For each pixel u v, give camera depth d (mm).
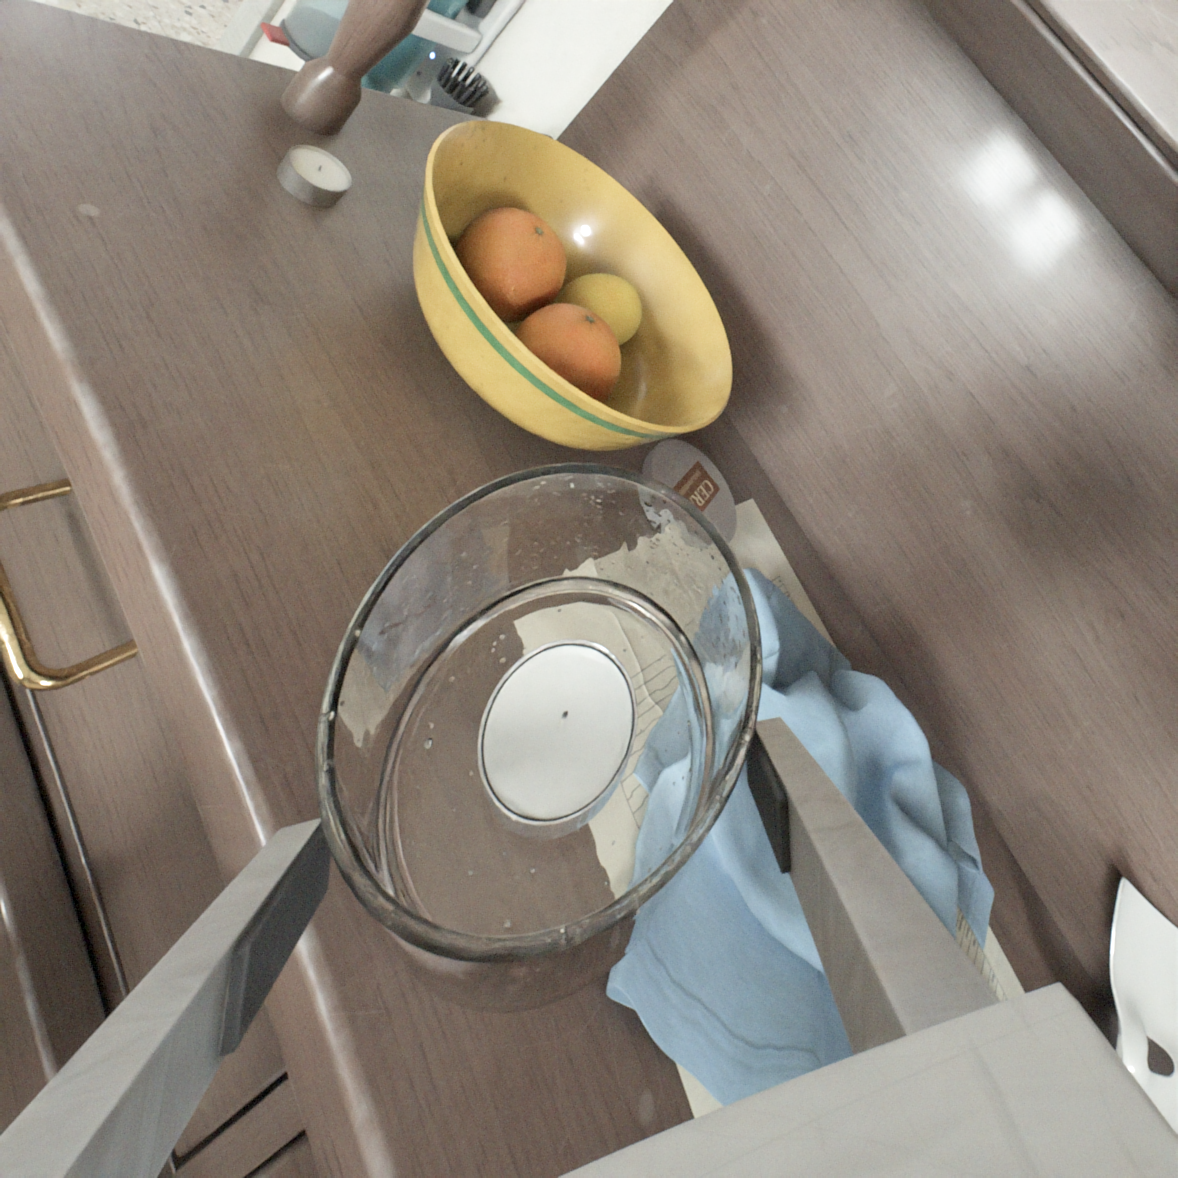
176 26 1691
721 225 707
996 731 612
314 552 324
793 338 679
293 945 123
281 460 339
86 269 329
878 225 649
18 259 314
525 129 528
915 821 505
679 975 331
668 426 426
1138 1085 54
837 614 630
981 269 615
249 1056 316
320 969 248
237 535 306
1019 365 604
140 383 315
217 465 317
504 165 525
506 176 531
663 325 591
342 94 494
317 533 330
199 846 330
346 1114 238
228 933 110
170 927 336
